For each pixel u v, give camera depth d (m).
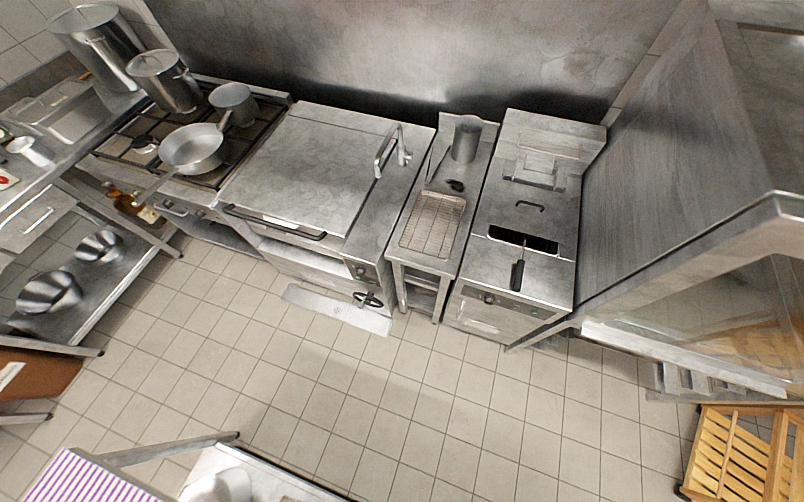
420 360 1.721
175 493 1.436
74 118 1.361
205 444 1.298
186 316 1.880
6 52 1.454
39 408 1.633
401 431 1.547
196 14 1.409
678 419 1.551
